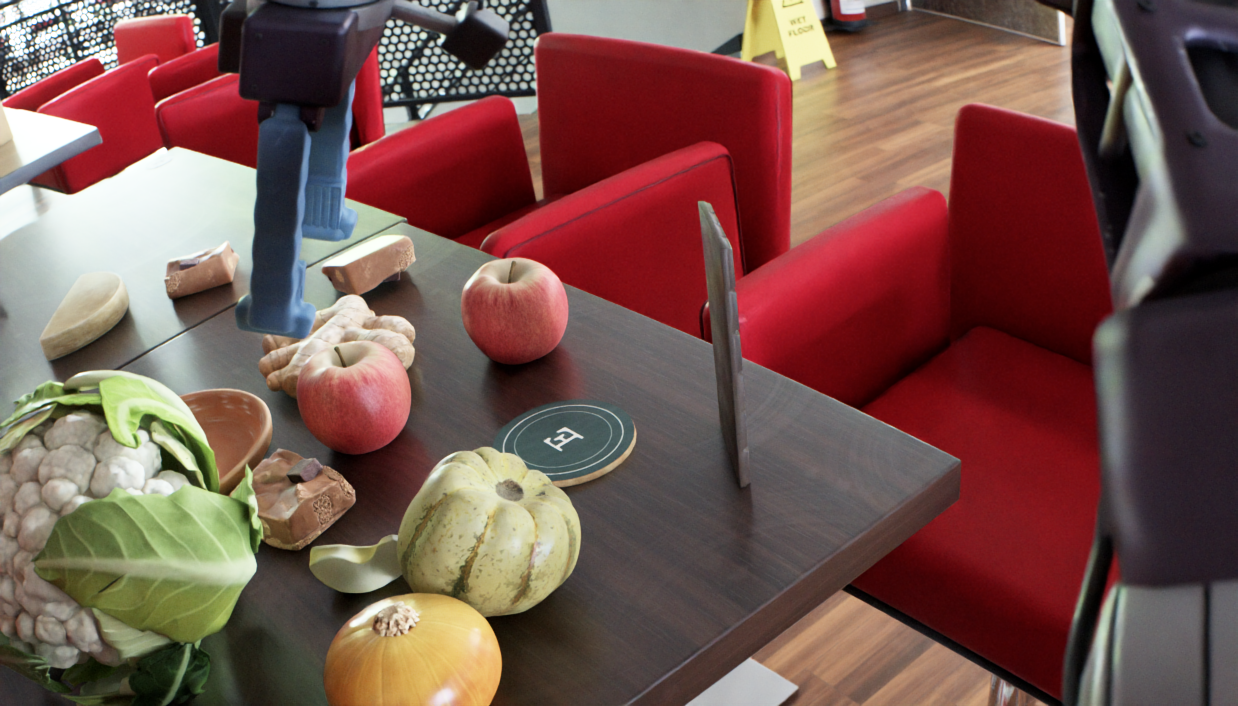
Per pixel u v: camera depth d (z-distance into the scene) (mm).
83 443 591
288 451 762
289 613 694
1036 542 892
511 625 649
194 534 576
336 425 762
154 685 610
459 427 798
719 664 626
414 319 927
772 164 1261
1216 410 208
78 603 564
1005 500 933
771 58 4438
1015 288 1089
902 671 1962
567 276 1171
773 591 629
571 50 1418
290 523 720
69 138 1749
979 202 1069
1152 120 234
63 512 565
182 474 616
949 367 1084
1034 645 864
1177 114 228
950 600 915
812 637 2057
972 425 1013
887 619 2053
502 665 628
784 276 942
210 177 1339
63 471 572
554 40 1441
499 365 848
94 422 596
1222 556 200
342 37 437
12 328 1135
